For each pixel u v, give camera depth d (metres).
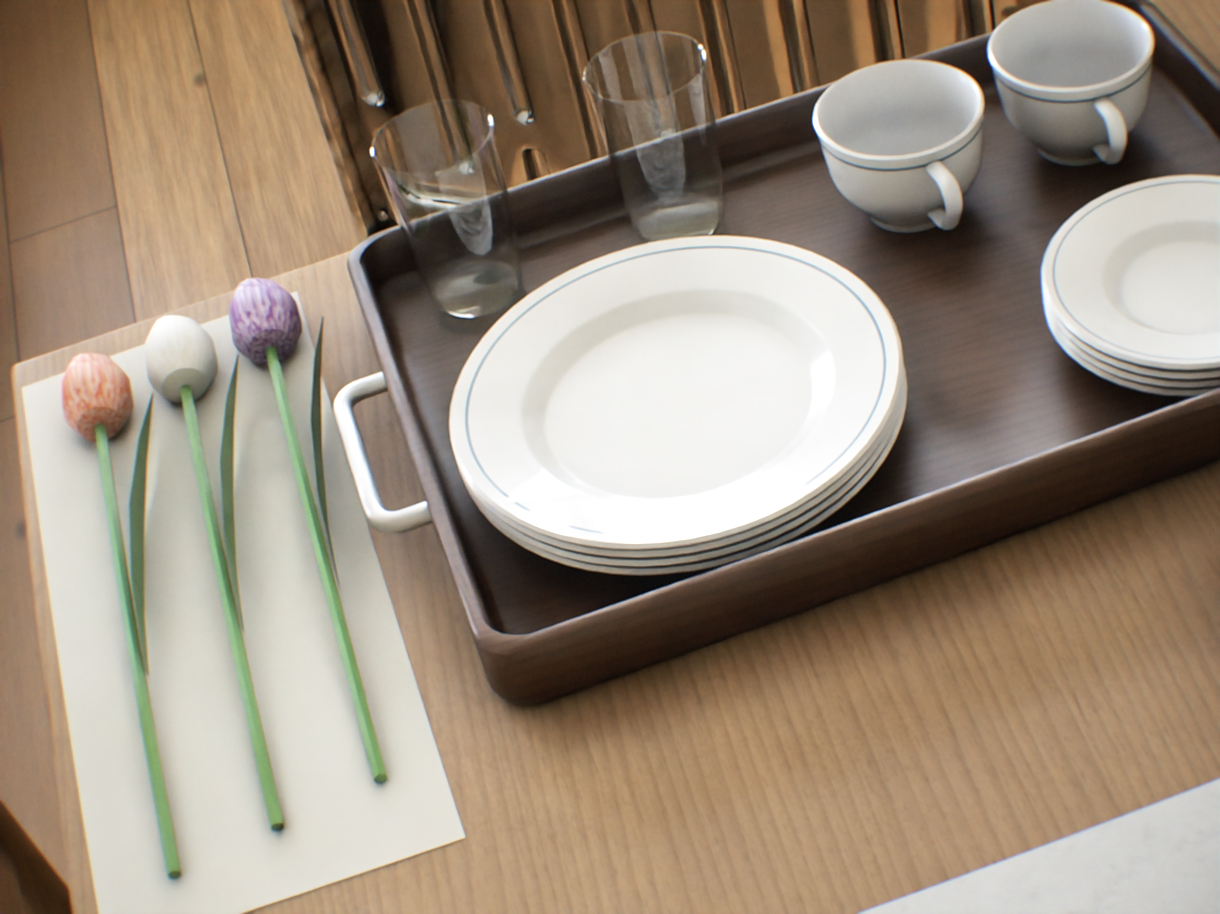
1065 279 1.057
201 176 2.706
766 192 1.204
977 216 1.156
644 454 1.042
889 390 1.019
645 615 0.963
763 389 1.058
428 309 1.186
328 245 2.550
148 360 1.170
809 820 0.910
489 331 1.103
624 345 1.100
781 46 1.709
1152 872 0.856
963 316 1.102
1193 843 0.862
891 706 0.945
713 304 1.105
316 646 1.034
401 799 0.958
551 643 0.958
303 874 0.938
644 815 0.928
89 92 2.908
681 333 1.099
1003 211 1.155
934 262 1.136
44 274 2.624
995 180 1.175
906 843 0.892
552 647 0.959
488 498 1.018
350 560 1.071
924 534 0.980
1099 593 0.967
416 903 0.917
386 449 1.124
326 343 1.195
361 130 2.015
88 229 2.673
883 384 1.024
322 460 1.125
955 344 1.089
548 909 0.902
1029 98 1.132
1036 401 1.049
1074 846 0.873
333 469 1.120
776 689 0.964
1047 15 1.180
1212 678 0.921
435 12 1.849
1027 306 1.099
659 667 0.986
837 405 1.027
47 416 1.196
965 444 1.038
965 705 0.937
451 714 0.989
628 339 1.103
